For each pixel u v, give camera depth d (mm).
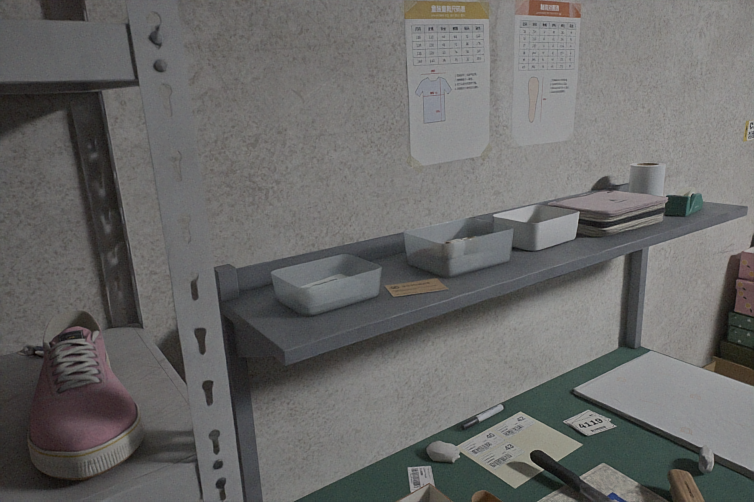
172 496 506
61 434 491
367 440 1167
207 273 481
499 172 1229
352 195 1028
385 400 1173
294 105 930
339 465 1138
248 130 894
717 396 1342
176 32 430
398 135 1059
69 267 790
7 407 625
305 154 958
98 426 497
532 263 993
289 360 709
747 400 1321
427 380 1231
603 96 1376
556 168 1333
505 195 1254
